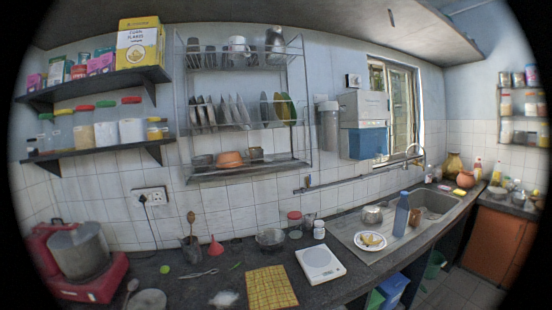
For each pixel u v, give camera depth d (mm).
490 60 1041
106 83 597
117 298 469
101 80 548
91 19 492
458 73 1430
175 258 801
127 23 556
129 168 780
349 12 810
